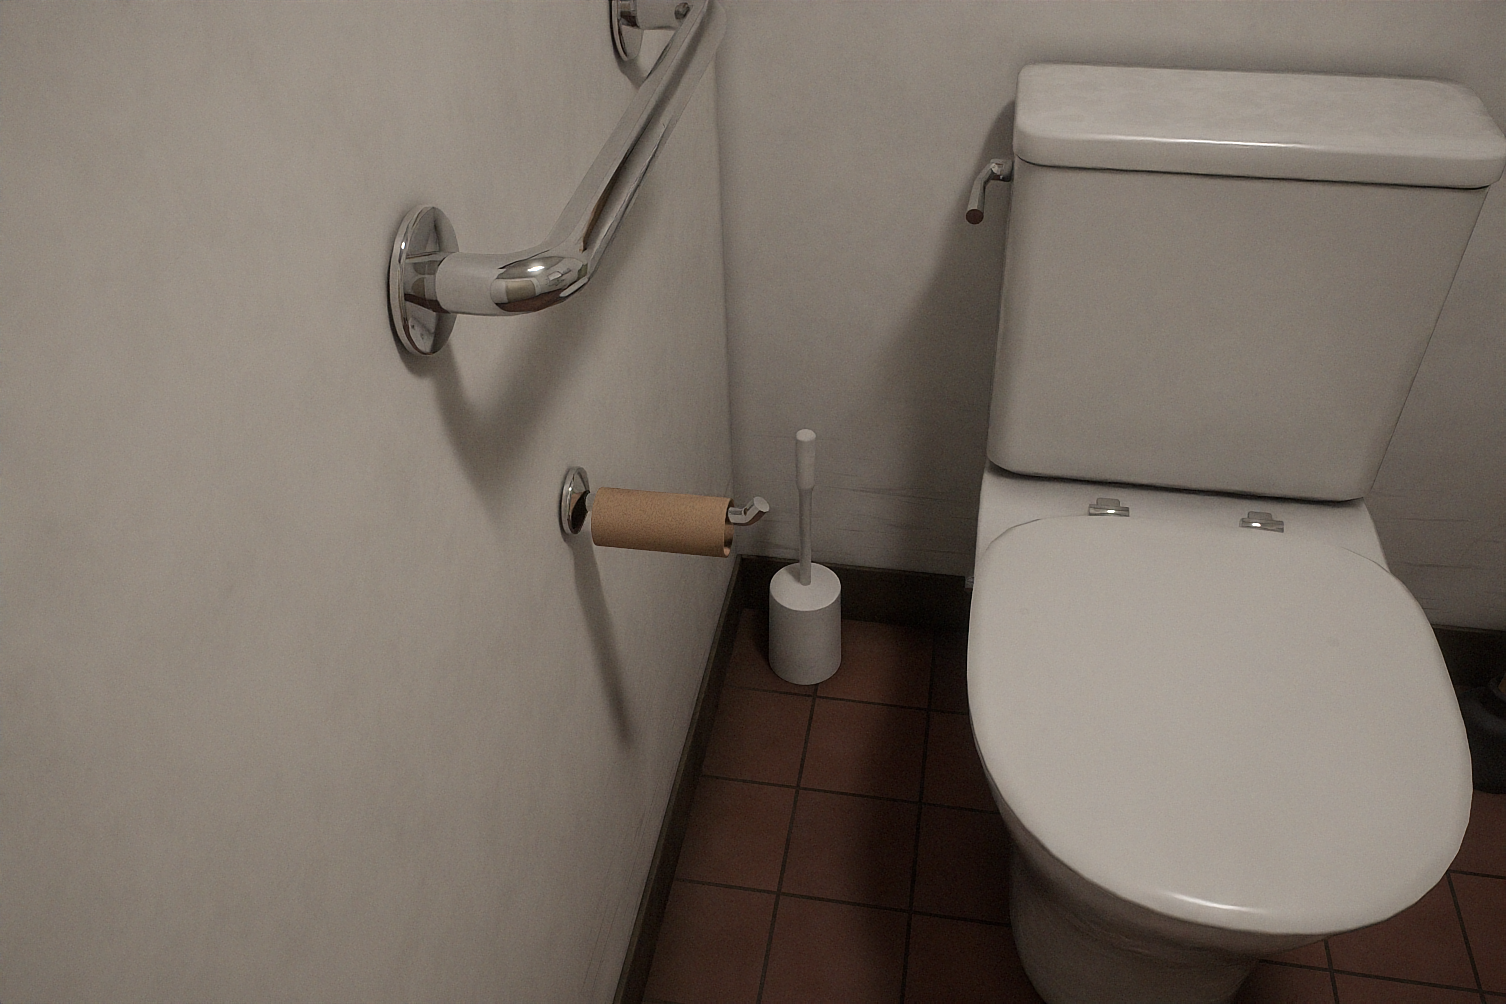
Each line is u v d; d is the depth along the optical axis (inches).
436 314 25.95
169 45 17.37
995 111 51.70
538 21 31.44
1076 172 45.18
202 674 19.58
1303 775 39.96
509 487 32.52
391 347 25.02
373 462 24.71
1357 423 49.79
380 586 25.54
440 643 28.93
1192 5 47.83
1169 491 53.94
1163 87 46.86
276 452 21.12
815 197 55.50
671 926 56.64
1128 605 45.93
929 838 59.90
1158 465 52.70
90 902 17.41
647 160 29.67
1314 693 42.53
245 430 20.13
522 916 37.06
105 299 16.56
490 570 31.71
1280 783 39.74
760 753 64.02
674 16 37.61
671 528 36.65
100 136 16.18
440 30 25.88
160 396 17.90
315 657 23.12
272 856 22.25
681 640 56.67
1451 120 44.07
